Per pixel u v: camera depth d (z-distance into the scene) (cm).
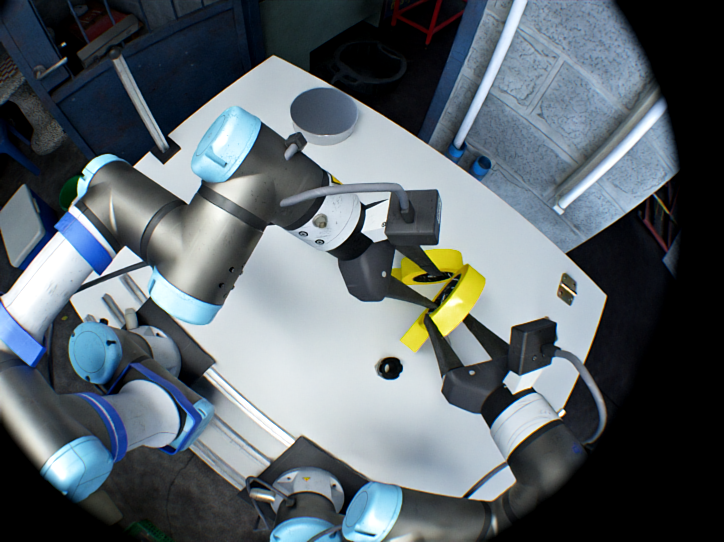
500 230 67.4
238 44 122.8
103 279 33.1
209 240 22.9
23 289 19.1
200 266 22.7
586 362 122.9
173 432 30.2
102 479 15.6
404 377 55.1
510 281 62.3
